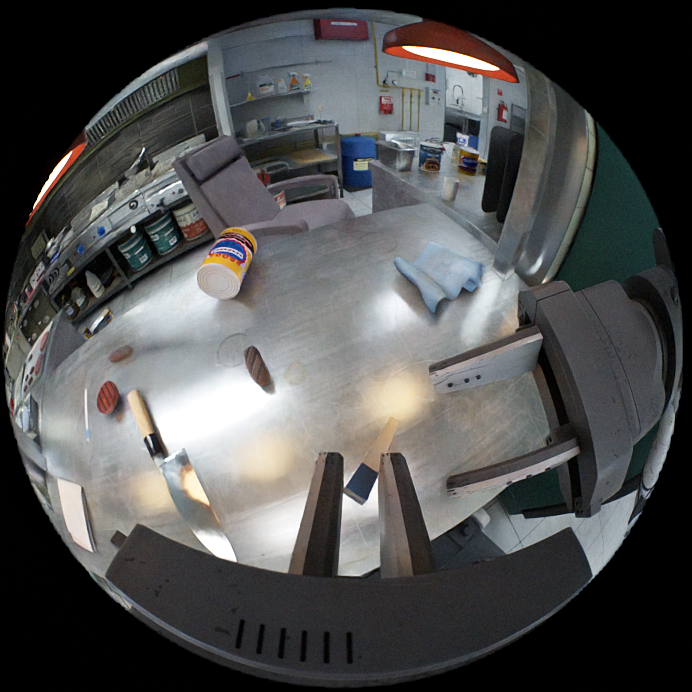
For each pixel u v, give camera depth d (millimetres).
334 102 2006
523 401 312
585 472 60
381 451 117
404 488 70
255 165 2189
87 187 1258
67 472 243
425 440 300
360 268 470
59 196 924
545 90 97
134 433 311
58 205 1009
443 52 85
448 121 4080
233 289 429
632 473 230
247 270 491
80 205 1345
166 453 297
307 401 337
